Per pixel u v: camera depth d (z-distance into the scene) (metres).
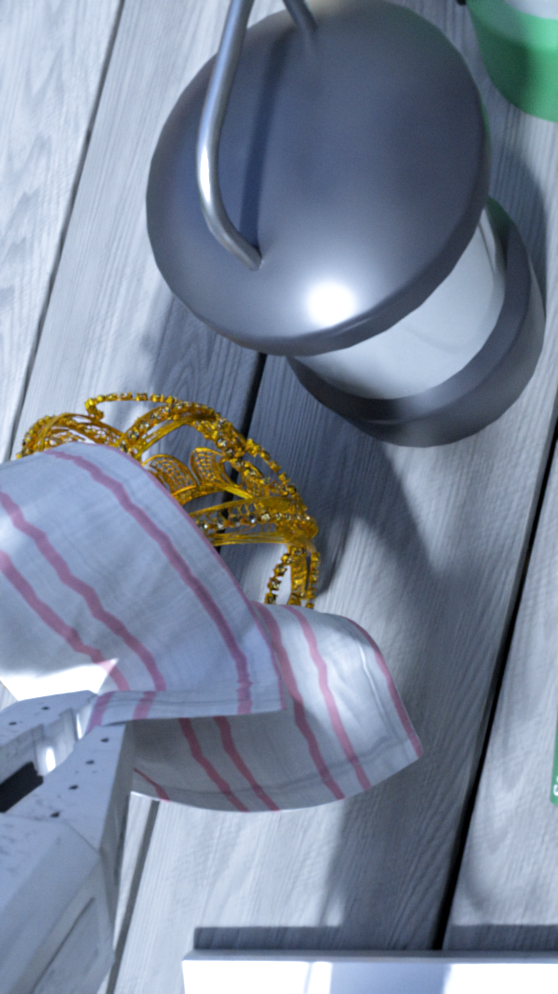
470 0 0.303
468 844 0.313
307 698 0.266
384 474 0.345
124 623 0.233
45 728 0.200
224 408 0.380
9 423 0.431
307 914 0.334
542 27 0.287
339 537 0.349
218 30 0.410
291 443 0.364
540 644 0.312
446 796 0.318
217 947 0.347
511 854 0.306
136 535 0.228
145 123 0.421
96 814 0.163
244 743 0.260
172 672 0.250
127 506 0.229
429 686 0.326
